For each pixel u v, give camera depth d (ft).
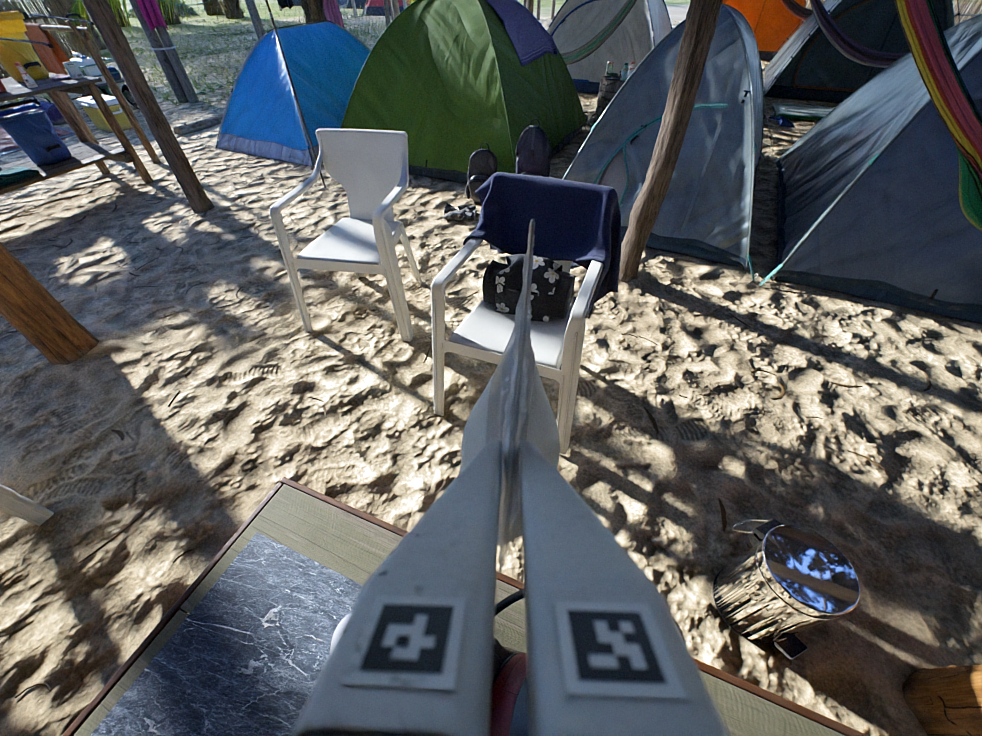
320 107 12.838
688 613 3.906
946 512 4.599
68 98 12.576
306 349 6.626
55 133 10.271
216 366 6.367
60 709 3.459
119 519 4.635
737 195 7.904
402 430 5.470
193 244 9.131
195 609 1.796
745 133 7.668
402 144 6.209
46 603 4.036
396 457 5.184
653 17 17.665
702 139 7.975
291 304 7.514
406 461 5.134
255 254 8.786
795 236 7.898
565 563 0.215
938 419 5.501
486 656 0.174
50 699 3.505
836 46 12.933
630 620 0.176
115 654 3.739
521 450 0.405
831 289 7.580
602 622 0.176
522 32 11.383
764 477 4.918
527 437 0.545
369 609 0.185
